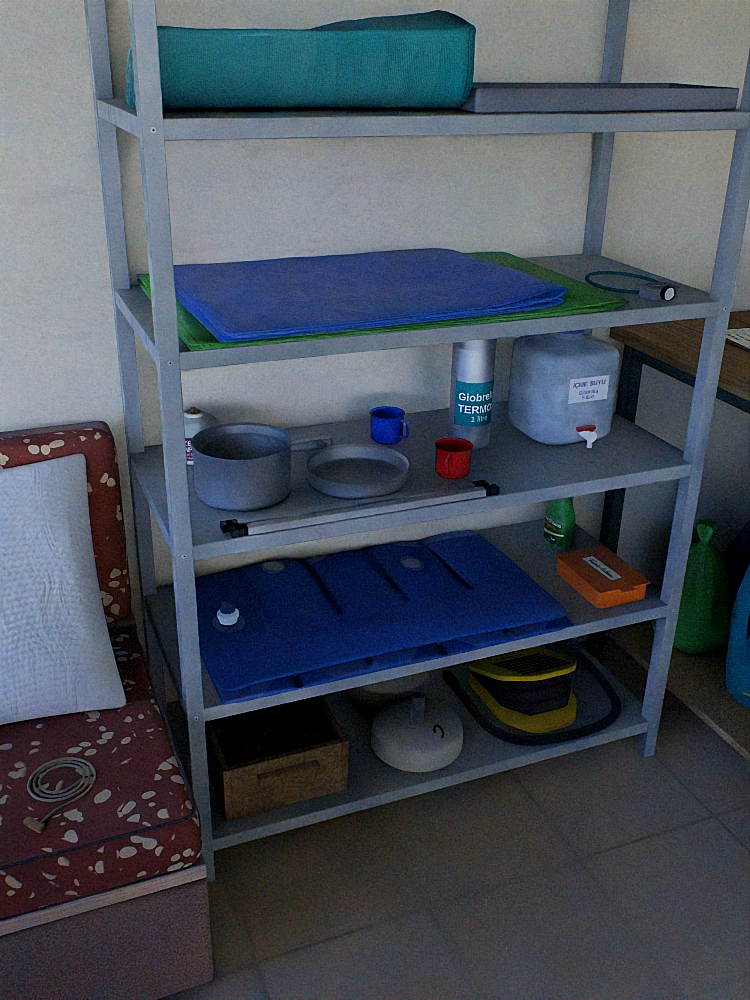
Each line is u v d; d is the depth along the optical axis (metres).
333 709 2.204
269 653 1.811
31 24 1.600
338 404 2.089
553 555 2.247
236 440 1.797
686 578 2.314
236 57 1.335
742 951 1.759
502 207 2.051
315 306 1.600
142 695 1.714
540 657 2.262
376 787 1.979
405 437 1.974
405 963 1.723
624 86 1.789
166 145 1.752
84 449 1.774
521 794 2.113
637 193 2.161
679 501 1.975
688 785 2.148
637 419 2.418
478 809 2.069
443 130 1.462
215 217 1.835
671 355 2.065
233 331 1.454
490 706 2.207
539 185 2.063
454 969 1.714
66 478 1.717
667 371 2.135
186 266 1.813
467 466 1.831
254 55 1.341
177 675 1.803
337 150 1.872
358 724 2.158
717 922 1.816
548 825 2.031
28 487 1.680
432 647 1.888
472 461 1.914
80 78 1.658
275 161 1.836
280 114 1.411
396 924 1.798
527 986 1.686
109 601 1.907
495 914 1.823
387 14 1.807
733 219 1.726
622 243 2.198
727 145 2.200
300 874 1.901
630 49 2.018
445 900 1.850
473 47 1.441
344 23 1.430
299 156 1.849
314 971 1.705
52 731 1.622
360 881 1.886
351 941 1.763
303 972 1.703
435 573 2.115
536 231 2.103
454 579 2.096
